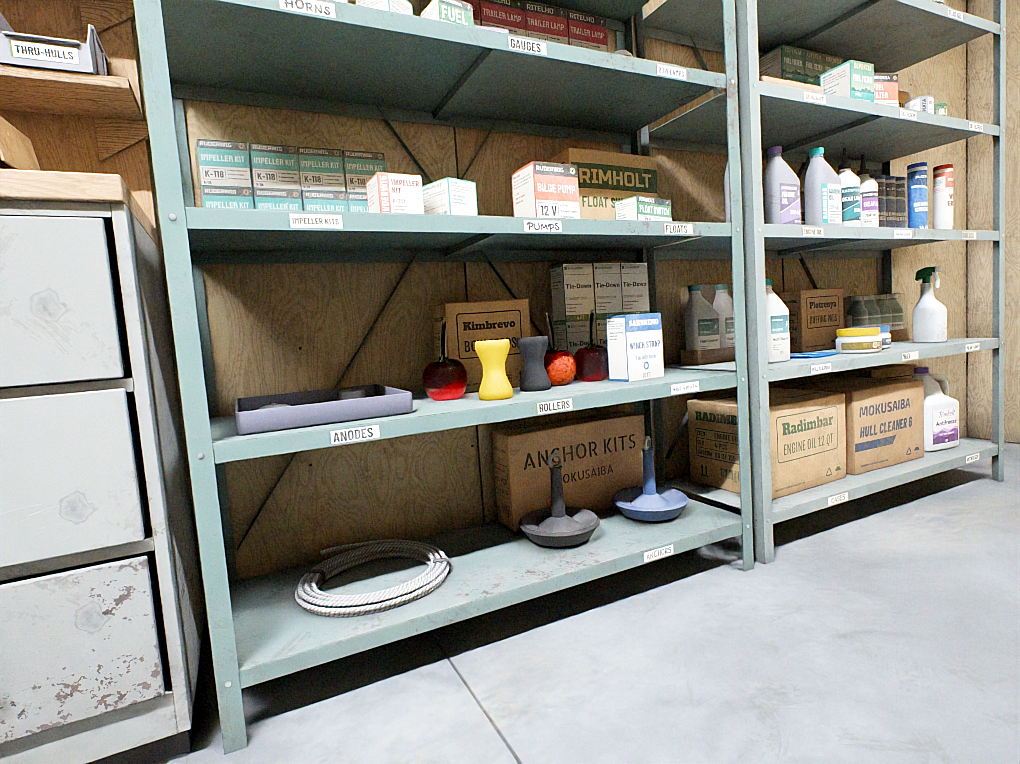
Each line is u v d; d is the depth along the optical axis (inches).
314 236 43.95
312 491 51.81
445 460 57.46
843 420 65.36
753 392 55.33
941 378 76.84
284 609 42.95
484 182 57.96
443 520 57.66
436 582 44.28
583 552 49.75
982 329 98.05
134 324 31.90
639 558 49.13
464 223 40.53
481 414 41.81
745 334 53.50
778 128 66.77
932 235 66.68
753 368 55.04
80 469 30.59
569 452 58.25
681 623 46.44
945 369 97.70
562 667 41.58
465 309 52.03
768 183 60.78
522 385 50.46
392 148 53.63
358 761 33.69
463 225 40.50
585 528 50.08
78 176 30.10
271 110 48.85
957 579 50.51
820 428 63.25
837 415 64.72
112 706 31.74
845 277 84.50
